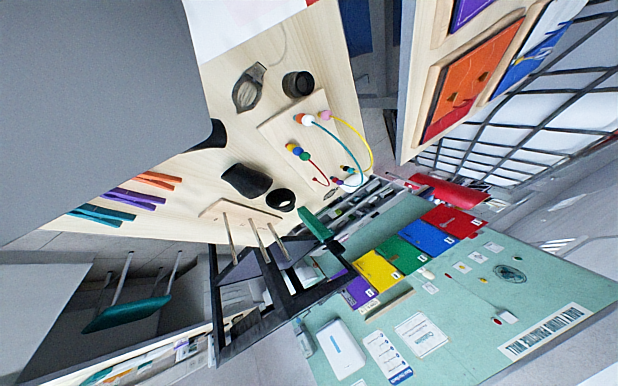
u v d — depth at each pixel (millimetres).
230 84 225
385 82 652
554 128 714
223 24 183
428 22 246
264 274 611
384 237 1556
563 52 714
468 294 1082
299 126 307
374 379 1048
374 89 1128
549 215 4203
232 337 670
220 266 1511
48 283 733
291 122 292
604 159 5359
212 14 174
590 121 642
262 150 327
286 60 236
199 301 1156
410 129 449
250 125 279
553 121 707
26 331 602
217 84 218
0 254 742
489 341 934
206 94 220
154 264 1342
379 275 1248
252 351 1500
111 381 779
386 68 602
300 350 1345
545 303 925
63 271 797
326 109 308
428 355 1006
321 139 358
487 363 895
